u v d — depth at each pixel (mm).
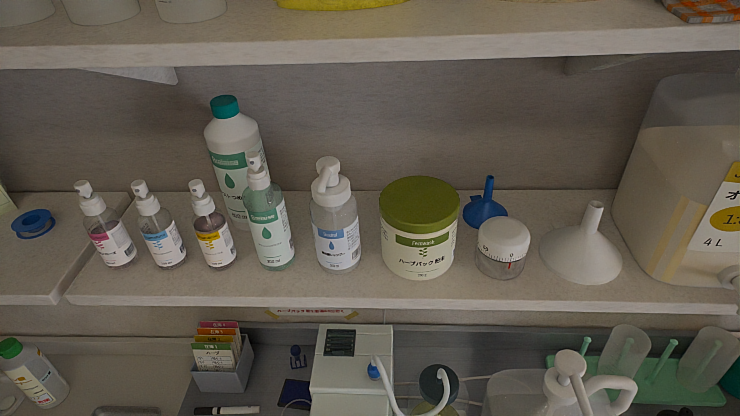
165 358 1055
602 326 937
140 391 996
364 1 418
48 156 743
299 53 378
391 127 674
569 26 364
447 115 656
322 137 691
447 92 634
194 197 560
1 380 1032
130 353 1061
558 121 653
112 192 772
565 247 585
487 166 708
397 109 655
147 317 1005
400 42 368
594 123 652
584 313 915
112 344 1041
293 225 685
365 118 667
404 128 673
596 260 570
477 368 941
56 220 722
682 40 356
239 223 672
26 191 793
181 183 763
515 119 655
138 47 383
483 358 958
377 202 717
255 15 427
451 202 554
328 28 390
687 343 922
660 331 919
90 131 708
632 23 361
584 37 358
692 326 920
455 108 649
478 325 959
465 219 670
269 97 654
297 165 726
